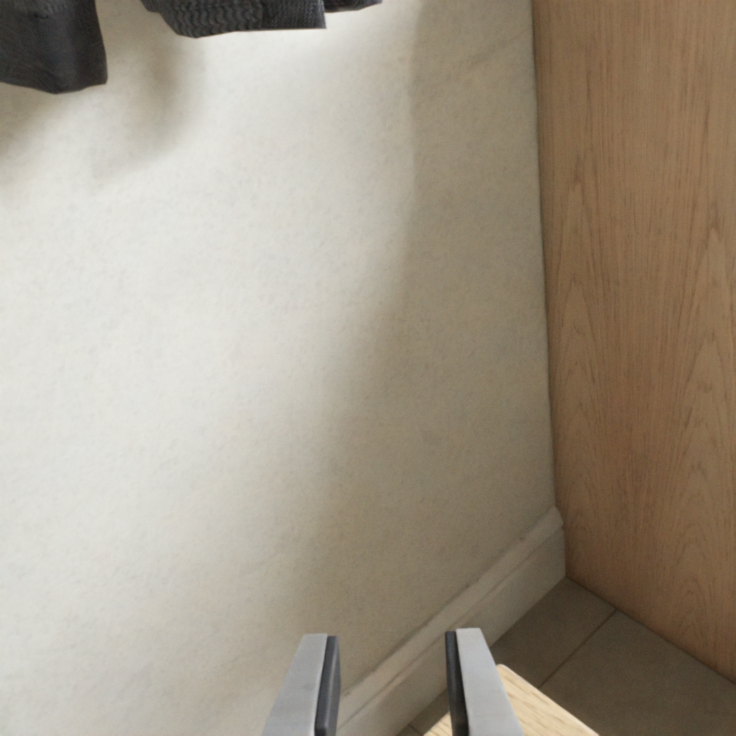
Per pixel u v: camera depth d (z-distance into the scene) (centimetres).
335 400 97.4
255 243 83.3
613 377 113.1
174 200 76.4
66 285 72.9
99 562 85.0
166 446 85.1
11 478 76.0
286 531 99.9
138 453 83.4
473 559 126.3
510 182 102.8
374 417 102.4
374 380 100.2
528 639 134.8
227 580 96.7
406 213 94.1
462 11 89.1
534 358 118.2
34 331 72.6
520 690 44.8
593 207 102.0
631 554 127.9
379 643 119.0
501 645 134.7
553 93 98.1
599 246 104.2
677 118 89.2
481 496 121.9
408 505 112.3
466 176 97.8
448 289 102.6
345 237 90.0
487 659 17.5
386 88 86.5
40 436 76.3
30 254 70.1
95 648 88.4
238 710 105.6
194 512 90.3
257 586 100.1
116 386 79.3
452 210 98.4
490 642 134.4
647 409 111.7
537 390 121.3
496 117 97.5
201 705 101.2
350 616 112.9
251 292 85.0
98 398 78.6
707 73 84.7
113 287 75.6
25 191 68.1
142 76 70.7
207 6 56.5
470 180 98.5
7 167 66.6
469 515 121.7
